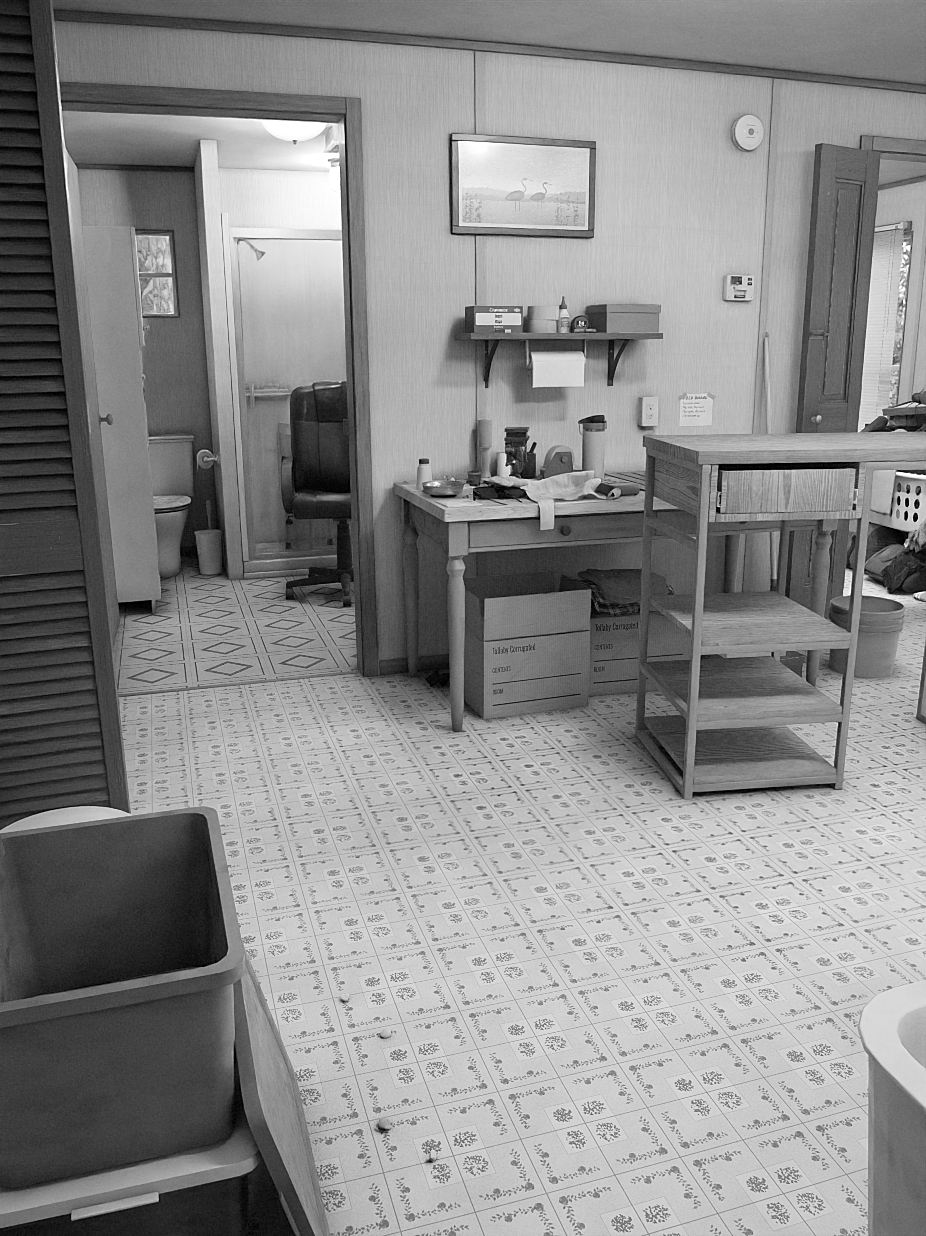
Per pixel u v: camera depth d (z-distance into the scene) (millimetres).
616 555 4077
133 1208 1187
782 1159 1535
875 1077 564
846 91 3872
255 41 3213
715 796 2812
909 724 3333
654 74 3630
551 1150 1561
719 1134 1588
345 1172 1520
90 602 1940
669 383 3957
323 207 5941
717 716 2744
